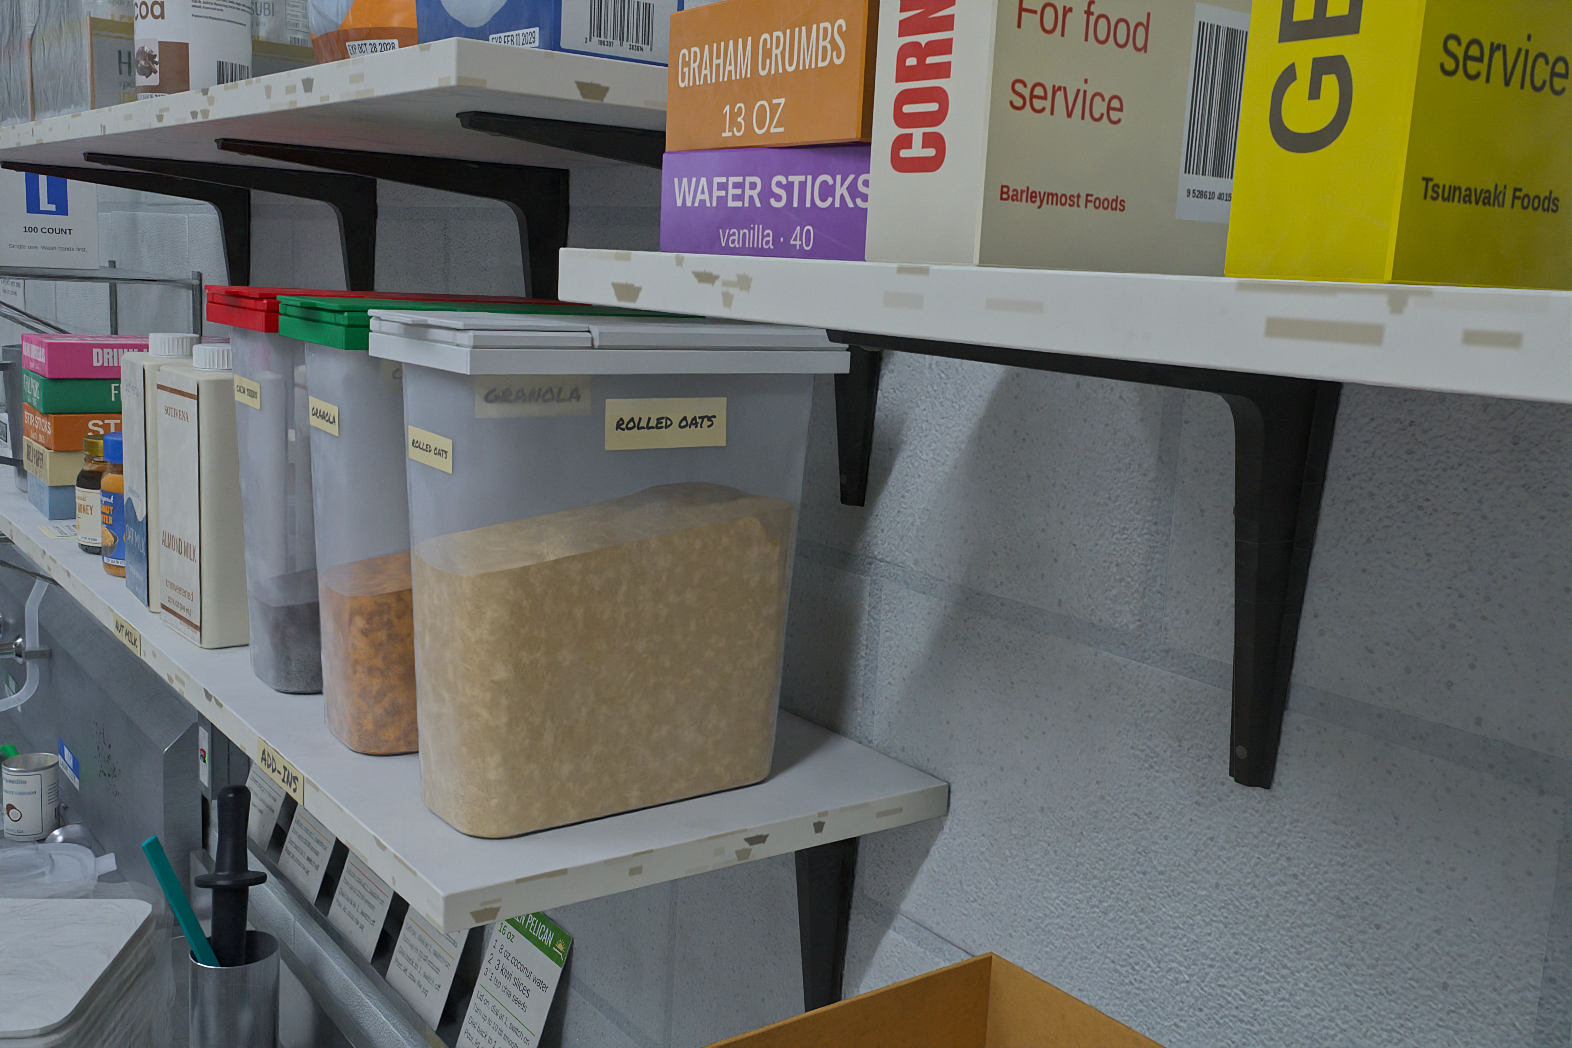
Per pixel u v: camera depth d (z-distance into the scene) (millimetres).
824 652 925
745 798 794
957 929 839
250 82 802
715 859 744
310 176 1425
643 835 736
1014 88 401
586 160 1029
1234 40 454
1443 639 599
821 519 918
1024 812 792
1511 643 577
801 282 426
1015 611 791
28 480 1535
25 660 2726
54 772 2323
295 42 1235
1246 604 650
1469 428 586
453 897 661
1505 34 314
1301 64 320
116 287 2288
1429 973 612
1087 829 757
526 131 724
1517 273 331
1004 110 400
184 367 1046
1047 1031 665
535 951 1244
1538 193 330
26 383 1499
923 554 845
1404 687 614
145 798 2073
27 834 2306
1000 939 812
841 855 914
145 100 970
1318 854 650
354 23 824
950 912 843
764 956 996
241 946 1627
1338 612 636
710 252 527
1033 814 786
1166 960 721
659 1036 1112
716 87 524
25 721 2758
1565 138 332
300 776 800
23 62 1315
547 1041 1261
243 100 813
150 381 1088
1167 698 711
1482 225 321
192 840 2028
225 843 1627
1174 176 448
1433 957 611
